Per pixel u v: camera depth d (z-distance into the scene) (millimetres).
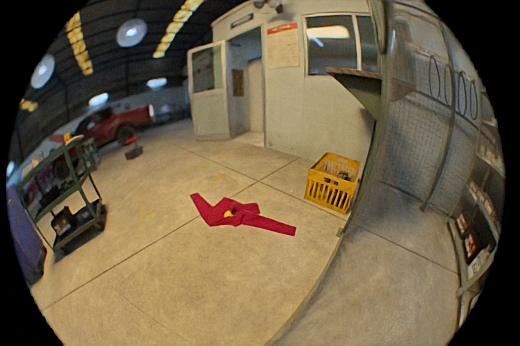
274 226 910
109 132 3170
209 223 935
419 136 740
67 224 471
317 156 1731
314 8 692
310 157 1809
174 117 10398
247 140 2693
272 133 2062
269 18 1084
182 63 8609
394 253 73
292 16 916
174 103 9843
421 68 374
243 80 2705
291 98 1607
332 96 1261
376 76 365
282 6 861
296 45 1160
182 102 10327
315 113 1498
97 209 757
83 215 644
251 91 2927
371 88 438
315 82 1303
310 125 1614
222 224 929
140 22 2012
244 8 1119
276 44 1294
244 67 2576
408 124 793
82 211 685
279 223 930
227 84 2189
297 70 1357
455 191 477
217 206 1091
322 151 1654
